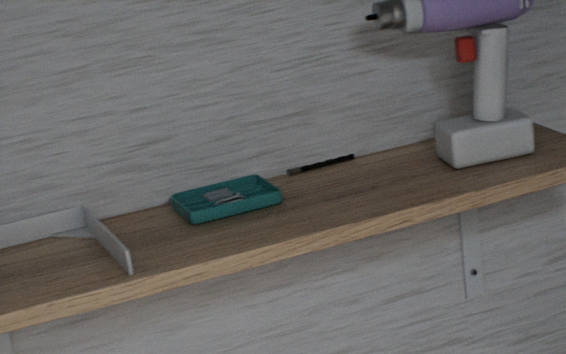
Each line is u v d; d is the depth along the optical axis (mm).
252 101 1510
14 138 1419
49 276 1315
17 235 1414
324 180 1494
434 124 1600
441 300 1649
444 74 1593
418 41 1572
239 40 1491
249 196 1453
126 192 1476
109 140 1458
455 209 1392
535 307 1703
